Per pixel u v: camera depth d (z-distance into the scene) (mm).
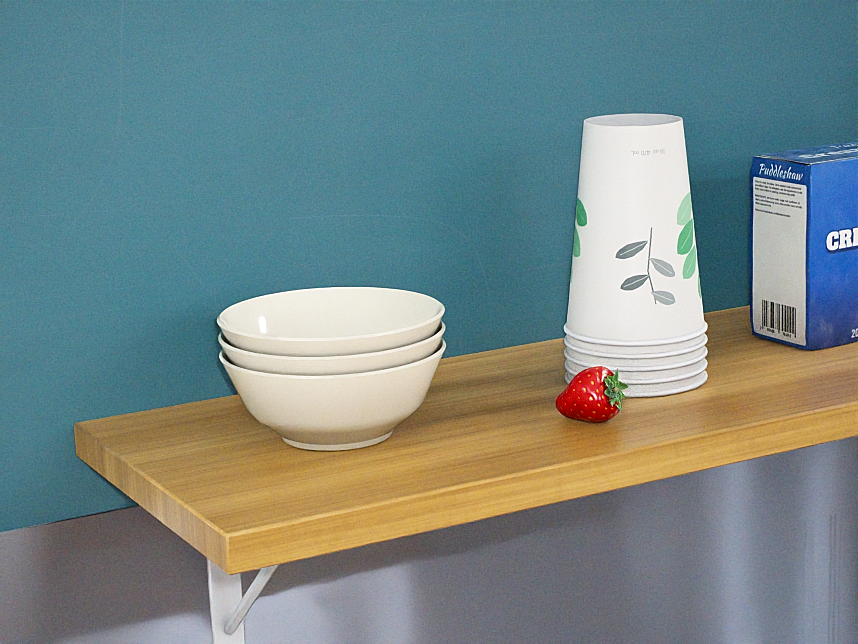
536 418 1095
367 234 1197
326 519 944
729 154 1326
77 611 1145
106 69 1093
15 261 1088
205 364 1159
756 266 1250
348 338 997
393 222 1204
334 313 1116
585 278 1135
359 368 1005
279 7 1138
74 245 1103
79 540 1137
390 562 1249
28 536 1121
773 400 1114
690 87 1298
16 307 1093
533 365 1213
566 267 1276
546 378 1181
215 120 1132
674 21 1281
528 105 1237
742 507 1390
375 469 1011
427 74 1196
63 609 1141
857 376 1159
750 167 1337
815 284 1210
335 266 1190
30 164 1081
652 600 1365
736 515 1389
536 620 1317
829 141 1368
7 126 1070
